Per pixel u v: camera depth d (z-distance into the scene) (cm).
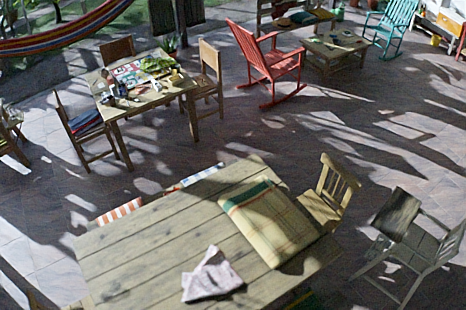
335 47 391.4
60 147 330.7
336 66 411.7
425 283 218.3
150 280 154.2
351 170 303.8
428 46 509.8
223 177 201.5
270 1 417.8
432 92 402.2
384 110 370.0
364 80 415.8
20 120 290.0
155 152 323.4
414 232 193.4
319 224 176.6
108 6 372.4
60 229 258.2
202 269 155.7
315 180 295.9
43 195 284.0
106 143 333.7
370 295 216.9
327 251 164.7
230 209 177.5
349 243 249.2
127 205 216.2
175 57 438.7
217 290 148.2
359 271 211.8
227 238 172.0
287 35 508.6
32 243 246.1
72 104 386.2
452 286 211.8
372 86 406.0
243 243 169.3
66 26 352.7
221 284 151.6
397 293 215.8
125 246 167.5
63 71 448.9
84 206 276.3
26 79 442.9
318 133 340.9
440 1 490.0
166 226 176.8
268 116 361.0
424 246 185.3
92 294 147.0
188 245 168.6
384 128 346.8
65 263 235.5
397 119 358.3
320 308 166.1
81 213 270.8
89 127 282.9
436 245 184.8
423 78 427.2
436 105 380.8
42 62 478.4
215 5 611.4
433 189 284.4
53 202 278.5
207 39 499.1
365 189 287.3
